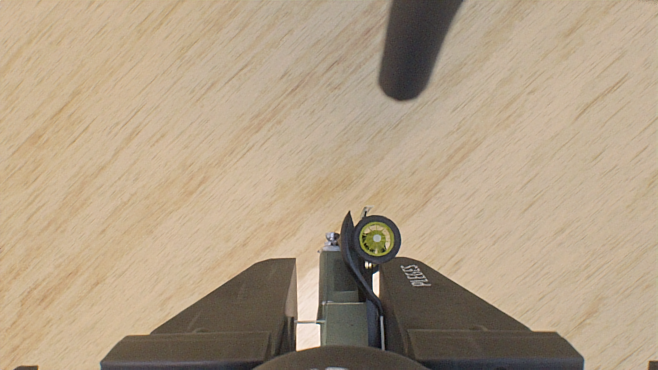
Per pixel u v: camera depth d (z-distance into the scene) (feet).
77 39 1.024
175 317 0.436
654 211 1.017
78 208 1.067
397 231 0.539
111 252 1.076
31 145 1.055
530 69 0.994
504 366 0.317
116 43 1.022
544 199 1.023
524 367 0.316
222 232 1.060
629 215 1.020
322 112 1.021
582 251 1.033
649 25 0.975
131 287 1.083
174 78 1.025
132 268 1.078
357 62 1.006
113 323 1.095
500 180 1.022
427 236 1.043
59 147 1.053
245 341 0.345
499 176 1.022
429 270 0.542
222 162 1.042
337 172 1.035
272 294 0.481
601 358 1.058
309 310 1.073
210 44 1.014
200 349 0.335
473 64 0.997
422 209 1.036
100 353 1.105
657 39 0.977
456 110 1.009
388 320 0.490
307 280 1.065
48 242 1.079
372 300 0.515
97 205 1.064
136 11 1.013
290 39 1.006
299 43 1.007
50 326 1.102
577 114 1.000
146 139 1.043
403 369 0.262
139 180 1.054
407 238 1.045
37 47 1.030
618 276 1.036
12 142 1.056
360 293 0.540
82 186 1.061
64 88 1.037
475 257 1.044
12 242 1.082
